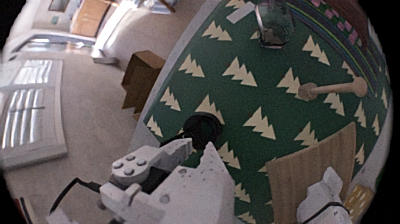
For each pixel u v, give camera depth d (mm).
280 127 130
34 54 388
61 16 1037
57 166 260
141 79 759
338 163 72
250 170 154
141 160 58
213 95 171
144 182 52
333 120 86
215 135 148
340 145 73
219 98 167
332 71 79
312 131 106
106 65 1361
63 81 614
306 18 81
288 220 108
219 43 156
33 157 154
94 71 1053
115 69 1427
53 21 908
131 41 1381
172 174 55
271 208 136
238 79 151
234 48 147
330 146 84
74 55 1008
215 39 158
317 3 53
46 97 376
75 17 1296
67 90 598
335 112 84
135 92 793
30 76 277
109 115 744
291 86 118
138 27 1296
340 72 71
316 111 102
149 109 238
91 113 640
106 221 250
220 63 160
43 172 177
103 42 1938
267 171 133
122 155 574
